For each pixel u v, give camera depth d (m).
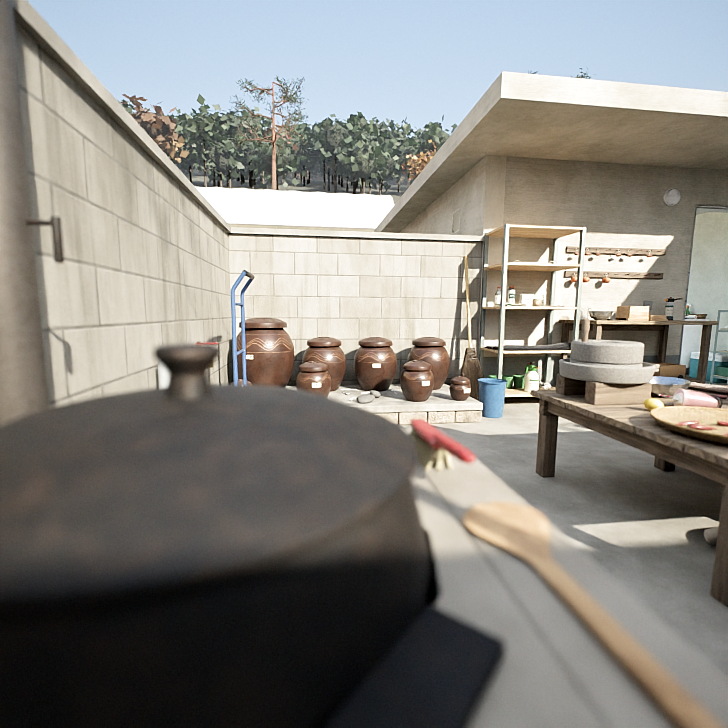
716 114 3.068
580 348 1.902
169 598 0.250
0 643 0.231
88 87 1.281
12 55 0.749
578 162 3.997
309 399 0.518
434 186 4.833
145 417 0.396
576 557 0.491
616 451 2.550
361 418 0.494
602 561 1.412
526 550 0.489
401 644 0.340
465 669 0.317
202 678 0.248
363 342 3.557
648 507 1.811
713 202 4.247
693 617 1.154
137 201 1.693
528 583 0.443
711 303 5.587
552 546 0.514
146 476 0.300
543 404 2.099
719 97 3.054
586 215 4.077
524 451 2.538
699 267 5.753
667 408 1.596
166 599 0.250
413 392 3.146
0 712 0.226
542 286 4.109
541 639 0.372
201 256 2.708
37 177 1.065
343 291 3.846
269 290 3.753
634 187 4.108
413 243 3.878
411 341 3.997
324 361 3.452
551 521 1.682
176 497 0.287
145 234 1.774
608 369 1.777
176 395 0.453
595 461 2.374
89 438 0.350
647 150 3.730
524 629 0.378
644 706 0.305
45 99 1.101
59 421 0.398
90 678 0.233
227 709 0.251
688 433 1.315
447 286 3.976
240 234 3.658
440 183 4.720
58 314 1.149
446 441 0.707
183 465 0.314
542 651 0.354
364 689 0.299
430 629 0.356
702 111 3.050
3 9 0.728
